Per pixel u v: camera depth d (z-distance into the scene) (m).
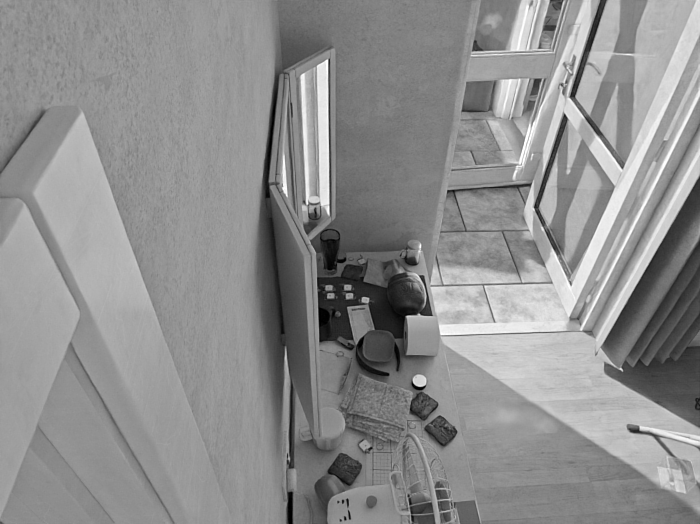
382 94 1.656
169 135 0.385
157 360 0.299
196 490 0.379
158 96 0.360
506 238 3.271
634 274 2.254
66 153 0.196
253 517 0.765
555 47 2.995
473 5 1.588
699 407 2.442
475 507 1.310
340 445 1.486
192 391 0.435
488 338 2.710
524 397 2.465
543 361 2.614
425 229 2.057
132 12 0.311
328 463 1.447
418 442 1.071
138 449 0.290
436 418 1.541
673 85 1.911
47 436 0.266
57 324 0.187
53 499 0.290
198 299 0.465
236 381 0.652
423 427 1.529
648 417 2.401
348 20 1.493
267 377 0.999
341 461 1.441
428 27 1.518
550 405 2.437
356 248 2.106
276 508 1.104
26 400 0.166
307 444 1.486
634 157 2.170
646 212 2.206
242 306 0.714
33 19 0.201
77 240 0.204
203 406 0.473
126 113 0.300
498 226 3.350
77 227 0.204
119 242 0.247
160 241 0.359
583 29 2.560
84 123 0.212
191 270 0.442
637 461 2.248
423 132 1.758
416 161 1.836
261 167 0.977
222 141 0.594
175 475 0.328
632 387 2.515
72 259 0.200
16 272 0.162
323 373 1.656
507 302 2.890
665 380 2.547
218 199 0.564
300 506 1.363
